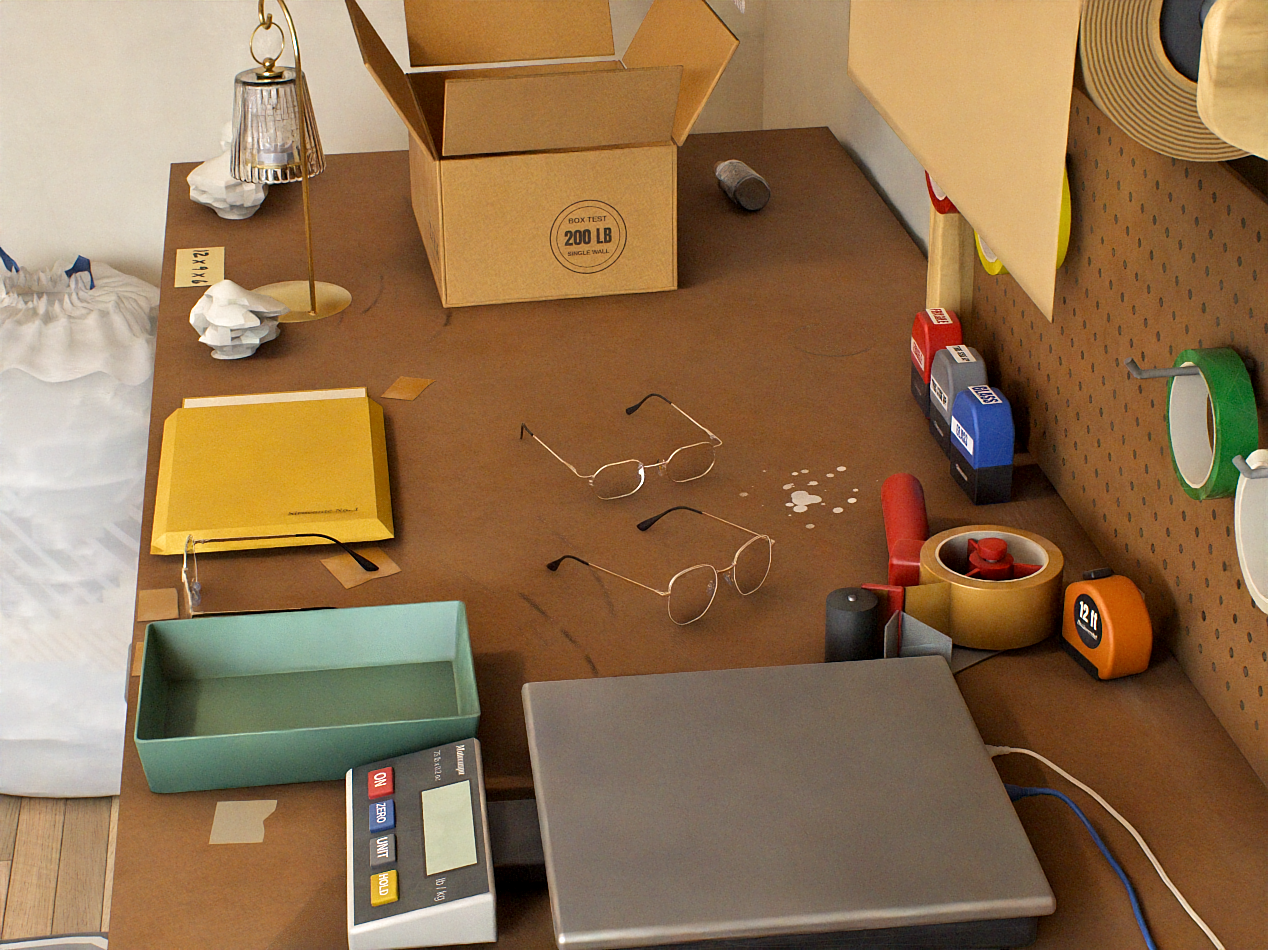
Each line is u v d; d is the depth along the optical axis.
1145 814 1.525
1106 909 1.434
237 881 1.470
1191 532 1.650
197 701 1.658
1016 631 1.700
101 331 2.943
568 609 1.777
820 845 1.417
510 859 1.446
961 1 1.333
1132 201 1.719
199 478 1.939
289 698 1.660
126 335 2.952
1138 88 1.158
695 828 1.434
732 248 2.469
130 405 2.914
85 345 2.932
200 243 2.500
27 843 3.041
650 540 1.877
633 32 3.233
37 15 3.108
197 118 3.195
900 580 1.753
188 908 1.445
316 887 1.463
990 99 1.288
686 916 1.355
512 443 2.043
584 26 2.565
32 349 2.913
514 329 2.276
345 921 1.432
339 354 2.225
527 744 1.608
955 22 1.346
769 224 2.533
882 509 1.921
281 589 1.811
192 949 1.409
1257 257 1.500
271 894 1.457
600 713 1.554
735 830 1.432
